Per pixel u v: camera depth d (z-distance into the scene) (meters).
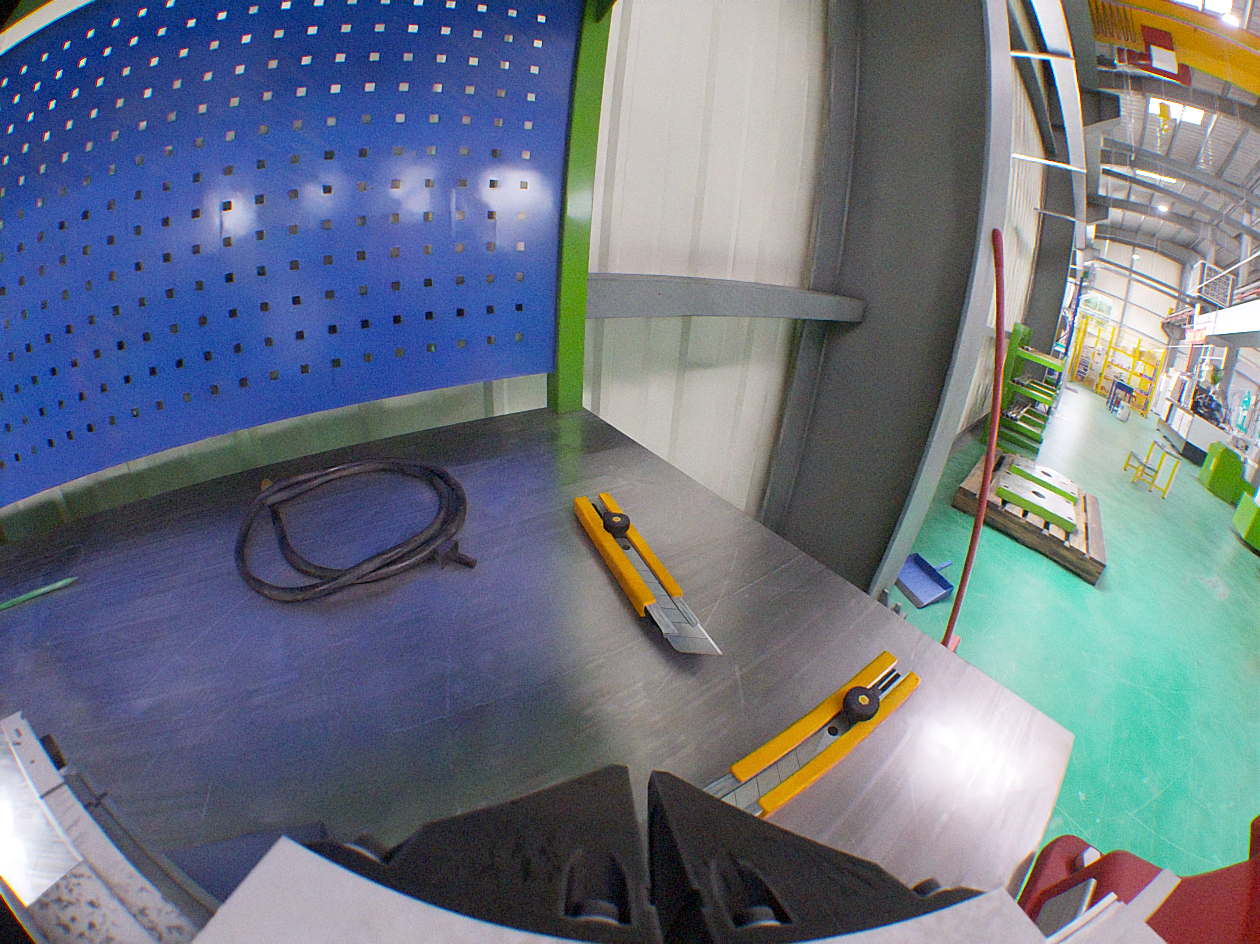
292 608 0.244
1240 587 1.195
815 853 0.050
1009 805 0.148
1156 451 4.477
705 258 0.921
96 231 0.150
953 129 0.731
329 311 0.377
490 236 0.453
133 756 0.094
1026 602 1.424
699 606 0.307
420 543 0.317
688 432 1.120
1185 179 4.102
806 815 0.168
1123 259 11.903
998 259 0.763
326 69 0.248
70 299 0.151
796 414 1.299
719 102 0.736
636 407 0.983
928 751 0.194
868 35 0.774
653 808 0.076
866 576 1.279
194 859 0.067
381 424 0.644
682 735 0.213
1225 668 0.722
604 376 0.878
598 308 0.637
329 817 0.132
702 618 0.296
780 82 0.795
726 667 0.258
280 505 0.346
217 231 0.259
